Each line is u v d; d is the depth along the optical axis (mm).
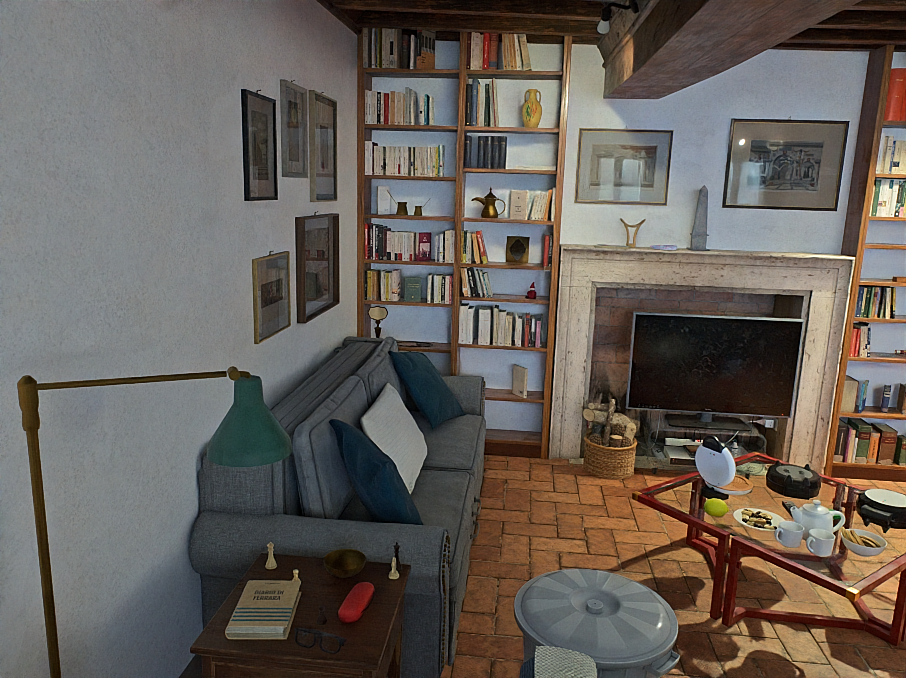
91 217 1683
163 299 2038
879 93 3868
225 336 2475
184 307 2166
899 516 2783
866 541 2648
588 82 4193
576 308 4299
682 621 2818
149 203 1937
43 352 1538
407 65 4101
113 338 1799
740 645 2679
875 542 2627
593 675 1655
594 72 4179
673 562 3268
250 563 2209
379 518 2394
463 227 4390
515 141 4302
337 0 3483
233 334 2543
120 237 1807
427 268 4513
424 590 2193
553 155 4297
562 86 4014
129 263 1854
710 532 2808
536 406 4626
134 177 1857
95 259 1707
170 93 2019
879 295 4098
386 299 4387
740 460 3545
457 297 4319
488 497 3899
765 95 4112
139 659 2006
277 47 2833
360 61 4096
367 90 4147
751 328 4124
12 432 1456
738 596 3007
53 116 1533
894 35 3662
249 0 2537
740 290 4205
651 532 3555
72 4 1577
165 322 2056
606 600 2074
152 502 2033
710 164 4218
